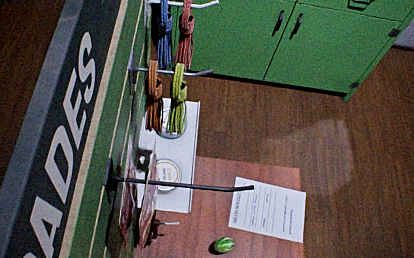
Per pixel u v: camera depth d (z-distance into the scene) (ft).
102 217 1.295
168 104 2.661
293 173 3.789
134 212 1.520
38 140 0.636
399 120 7.787
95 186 1.096
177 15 6.384
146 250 3.236
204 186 1.340
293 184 3.731
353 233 6.462
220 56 6.875
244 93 7.534
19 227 0.588
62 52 0.725
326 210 6.595
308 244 6.259
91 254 1.159
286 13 5.924
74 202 0.924
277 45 6.597
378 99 7.972
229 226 3.437
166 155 2.474
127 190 1.373
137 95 1.974
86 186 0.969
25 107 6.703
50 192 0.732
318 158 7.071
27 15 7.697
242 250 3.353
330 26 6.090
